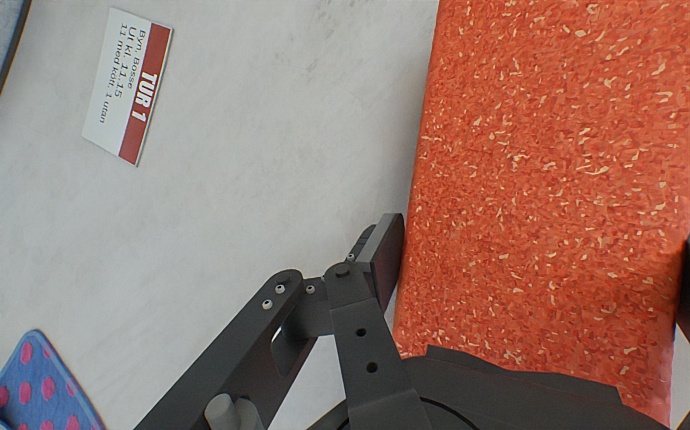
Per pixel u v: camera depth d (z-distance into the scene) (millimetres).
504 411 62
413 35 171
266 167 213
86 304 291
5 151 357
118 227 279
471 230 111
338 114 190
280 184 207
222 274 226
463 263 112
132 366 260
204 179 238
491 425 60
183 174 248
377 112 178
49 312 312
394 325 124
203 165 239
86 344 287
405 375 63
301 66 203
